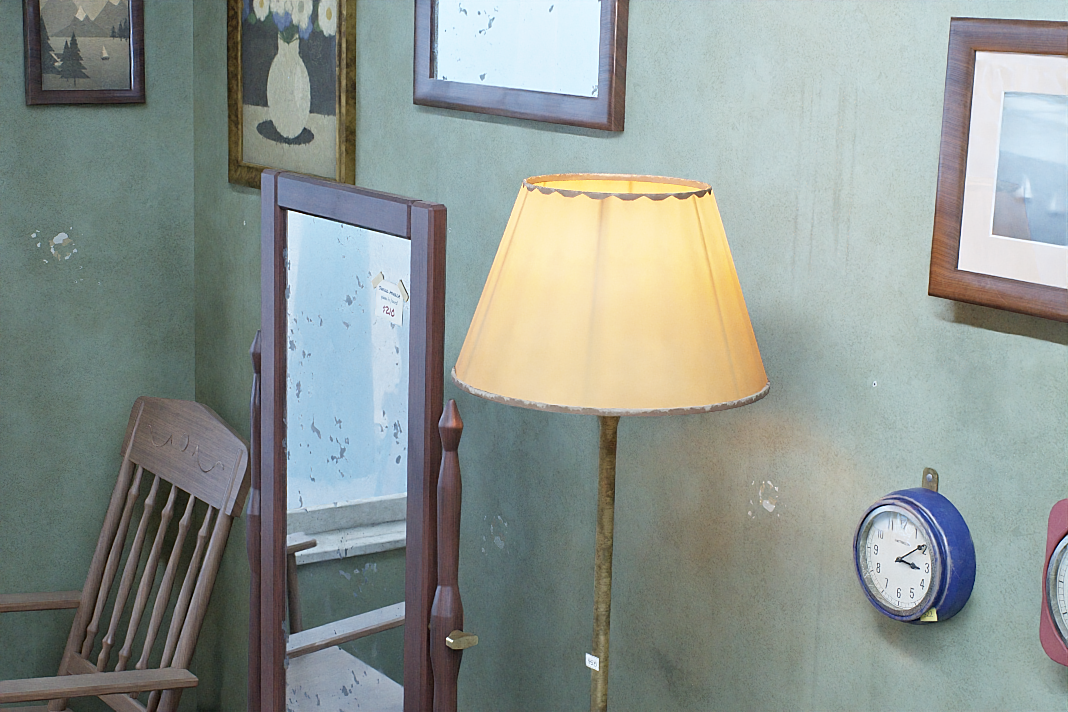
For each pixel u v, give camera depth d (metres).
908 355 2.349
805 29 2.451
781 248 2.524
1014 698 2.254
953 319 2.283
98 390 3.987
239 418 3.938
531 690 3.114
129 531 4.081
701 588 2.725
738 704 2.678
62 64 3.799
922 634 2.370
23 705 4.016
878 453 2.407
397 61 3.295
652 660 2.836
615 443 2.360
